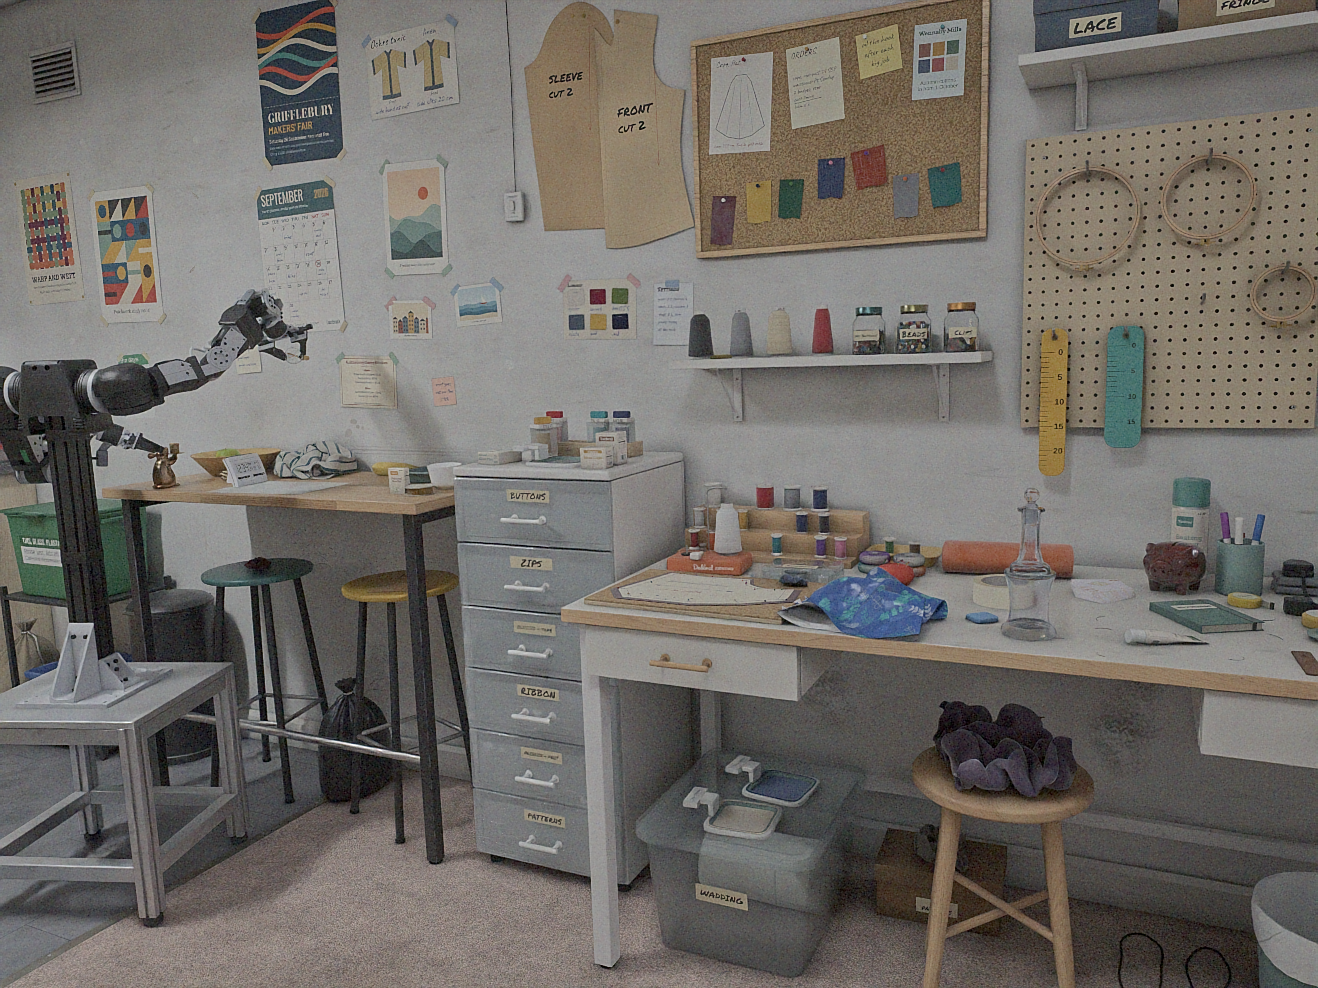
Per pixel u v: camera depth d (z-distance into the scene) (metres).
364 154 2.721
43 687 2.345
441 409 2.735
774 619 1.695
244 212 2.943
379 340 2.793
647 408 2.460
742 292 2.309
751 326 2.312
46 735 2.125
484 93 2.530
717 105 2.255
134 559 2.715
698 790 2.057
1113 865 2.128
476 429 2.693
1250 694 1.382
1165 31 1.872
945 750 1.756
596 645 1.840
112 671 2.281
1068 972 1.667
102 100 3.133
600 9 2.360
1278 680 1.357
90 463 2.261
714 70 2.246
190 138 2.993
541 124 2.469
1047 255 1.995
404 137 2.656
